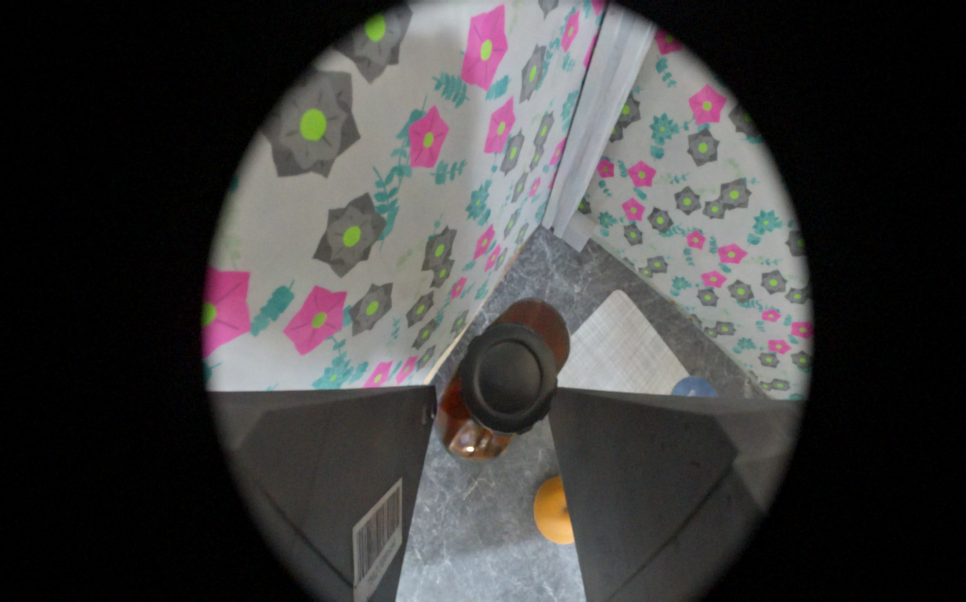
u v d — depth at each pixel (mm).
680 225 303
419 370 298
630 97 232
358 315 140
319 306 108
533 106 175
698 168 240
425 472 311
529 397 75
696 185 254
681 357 386
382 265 135
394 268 146
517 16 101
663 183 283
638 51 168
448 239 181
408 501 71
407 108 89
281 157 61
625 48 172
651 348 383
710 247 294
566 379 358
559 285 395
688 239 312
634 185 312
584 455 68
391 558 55
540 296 387
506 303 379
